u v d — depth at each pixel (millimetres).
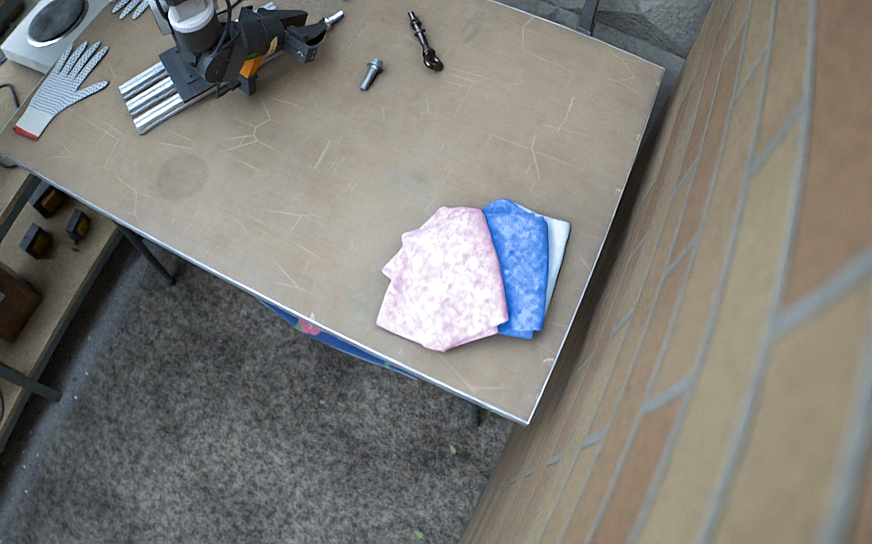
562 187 856
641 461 305
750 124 361
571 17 1077
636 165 1203
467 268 749
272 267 810
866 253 152
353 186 856
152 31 985
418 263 775
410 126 895
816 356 163
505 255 771
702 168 480
